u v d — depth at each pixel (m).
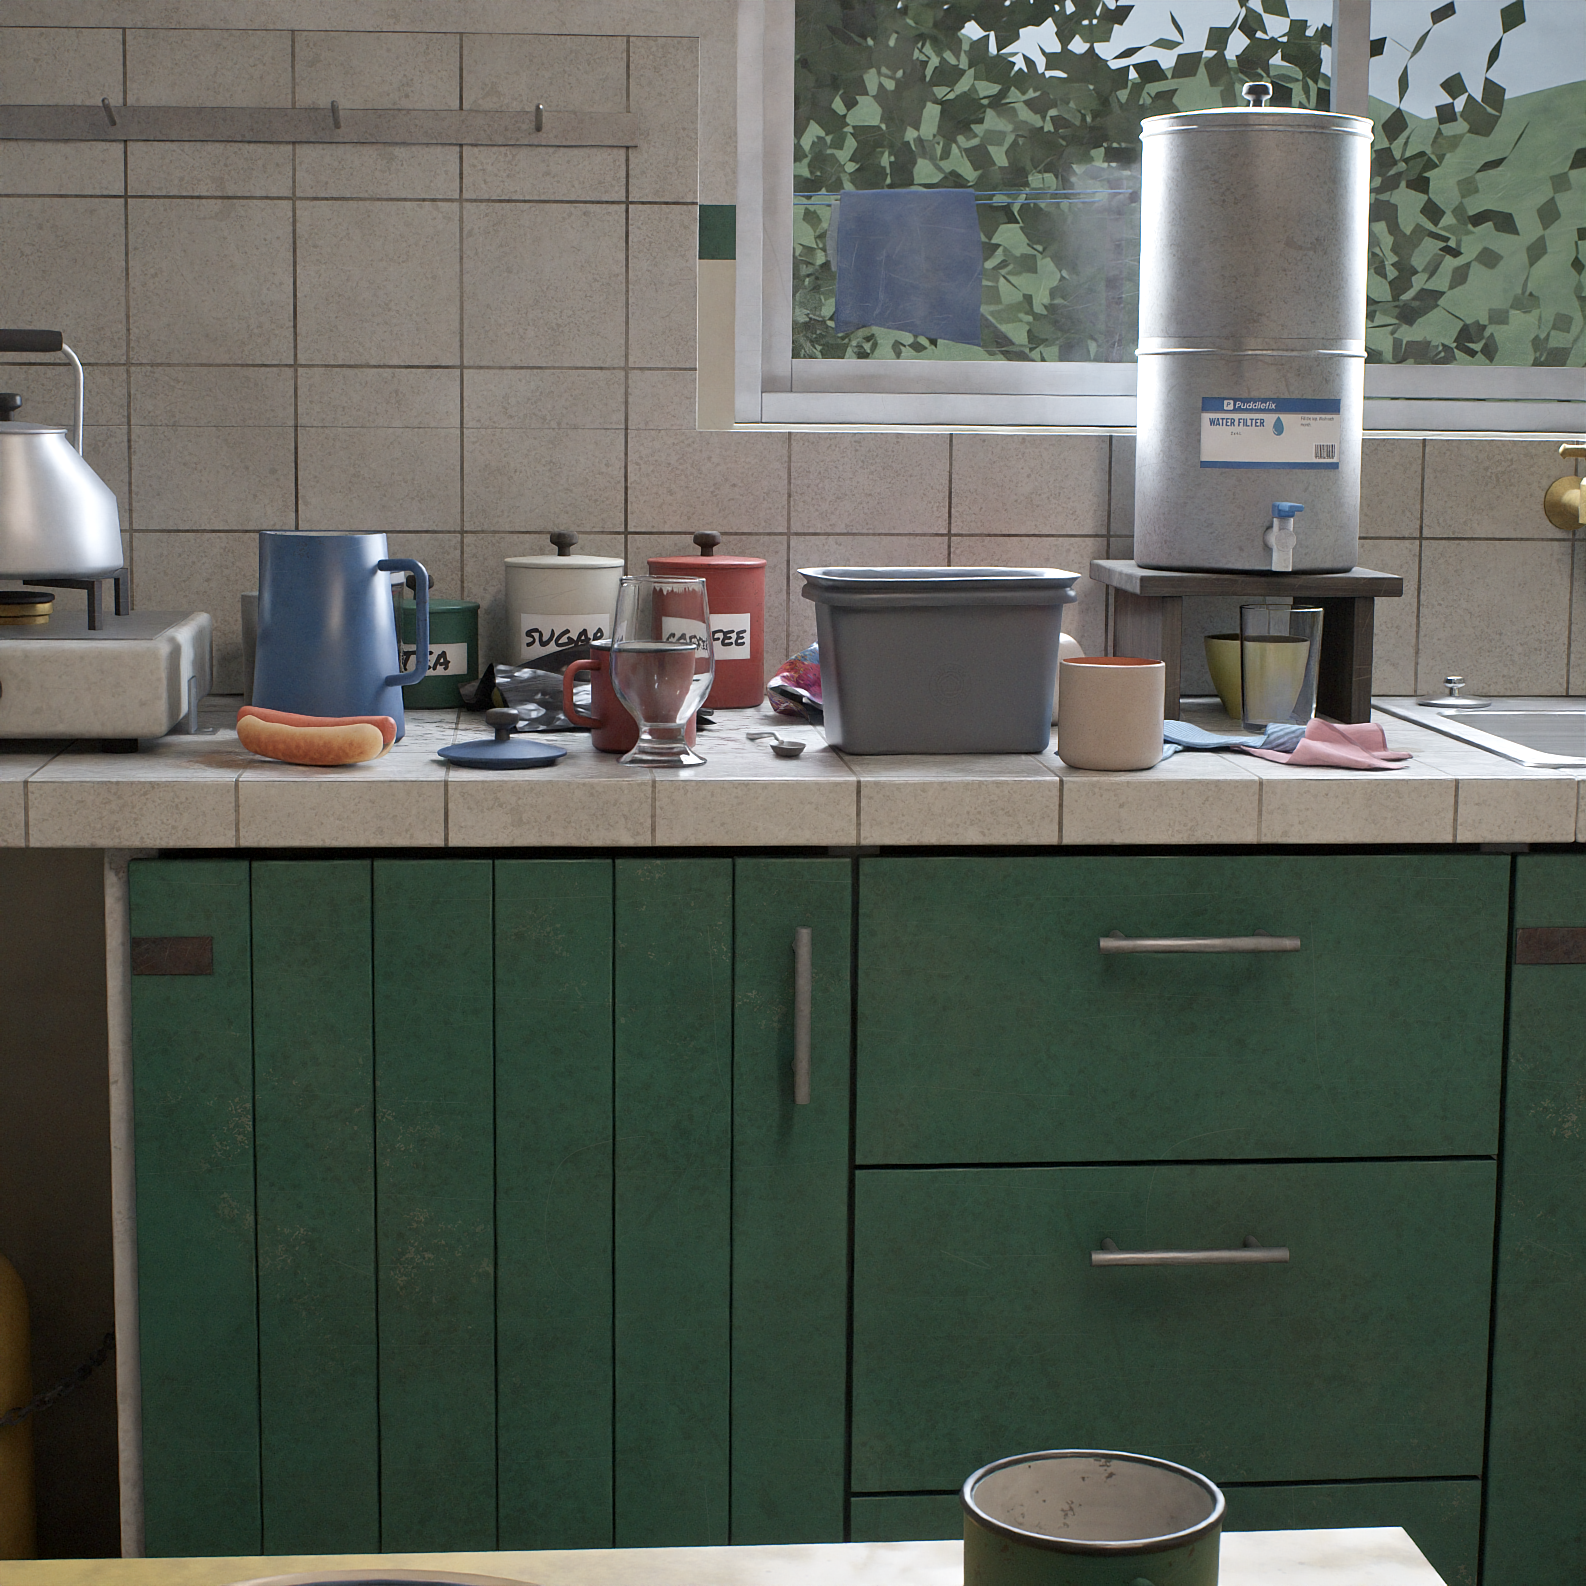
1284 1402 2.286
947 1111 2.231
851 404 2.826
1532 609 2.831
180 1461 2.212
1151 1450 2.281
